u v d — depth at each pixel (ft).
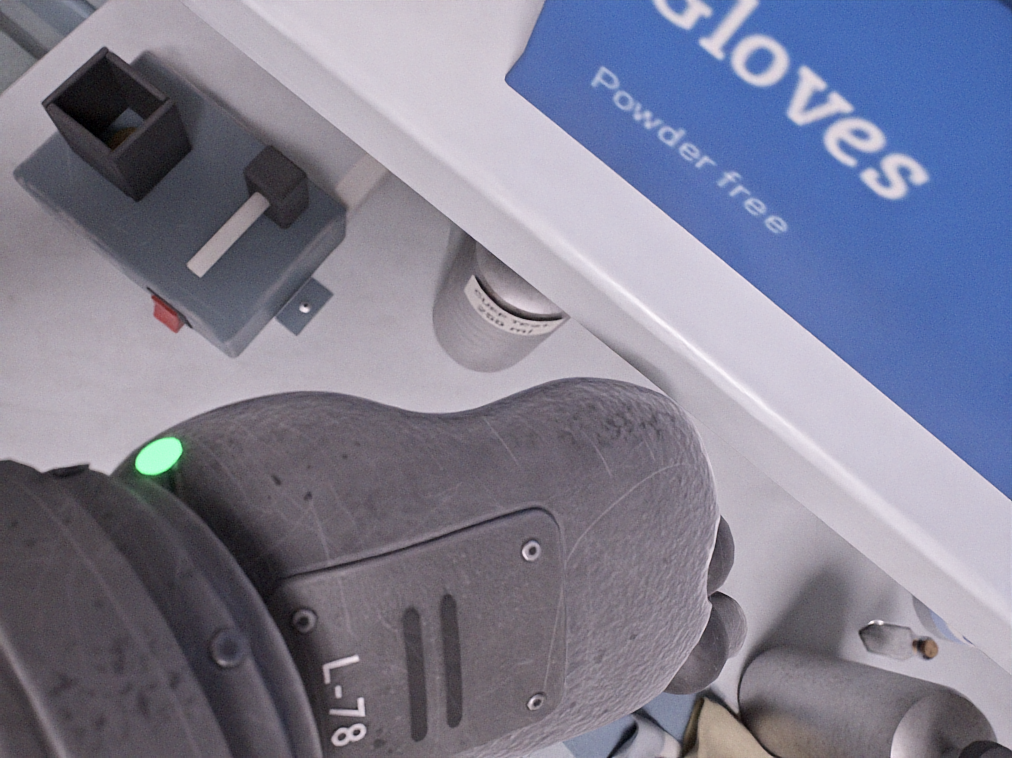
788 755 1.682
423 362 1.865
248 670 0.248
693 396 0.464
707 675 0.450
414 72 0.421
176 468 0.305
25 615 0.214
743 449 0.481
